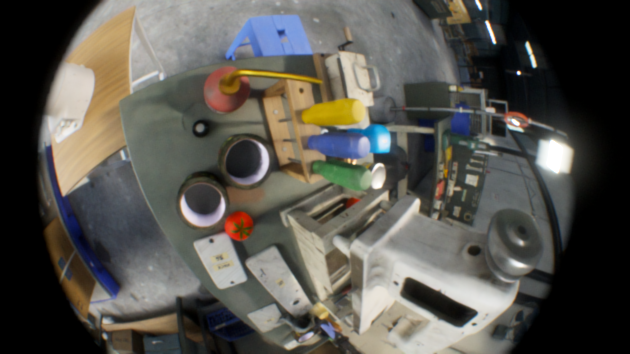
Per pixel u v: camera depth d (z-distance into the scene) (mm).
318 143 223
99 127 158
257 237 369
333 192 444
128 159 552
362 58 343
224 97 226
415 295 193
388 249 206
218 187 256
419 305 168
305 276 485
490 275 84
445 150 1060
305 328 452
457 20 2594
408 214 247
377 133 364
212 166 289
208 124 268
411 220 240
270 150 295
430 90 1697
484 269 97
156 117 210
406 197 288
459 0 1822
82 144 124
